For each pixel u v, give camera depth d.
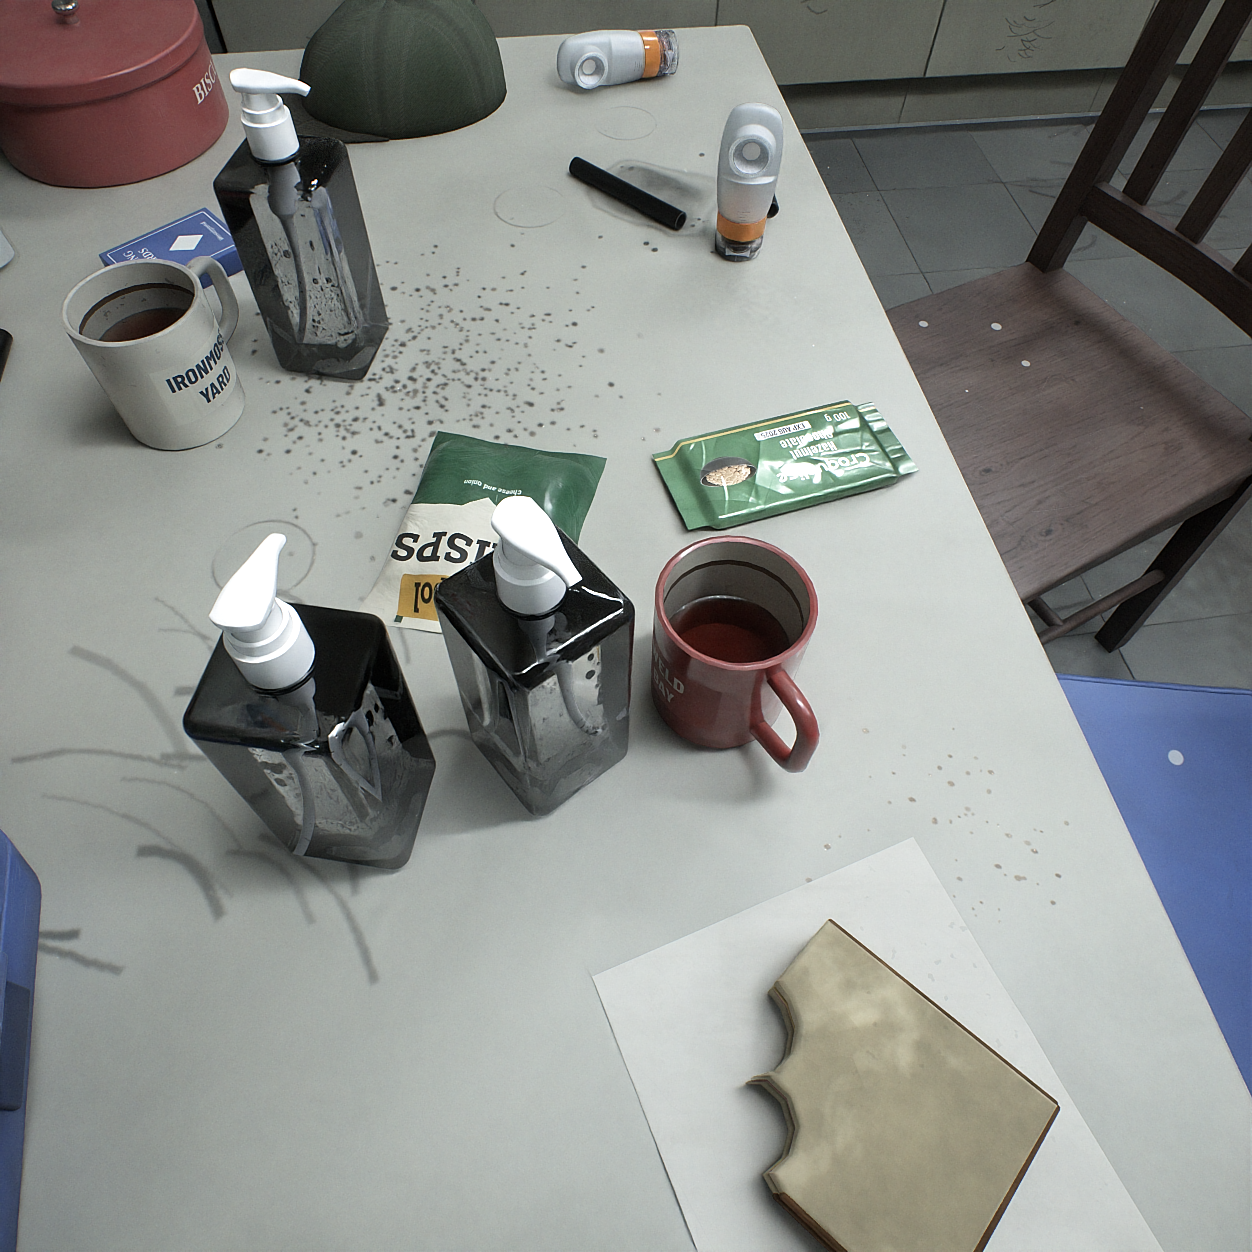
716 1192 0.386
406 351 0.669
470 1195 0.385
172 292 0.594
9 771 0.484
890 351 0.680
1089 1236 0.380
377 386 0.648
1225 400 1.067
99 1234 0.374
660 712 0.503
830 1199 0.361
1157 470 1.003
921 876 0.463
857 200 2.053
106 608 0.542
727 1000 0.429
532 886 0.457
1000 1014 0.427
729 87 0.884
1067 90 2.212
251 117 0.514
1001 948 0.445
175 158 0.782
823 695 0.520
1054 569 0.926
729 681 0.432
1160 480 0.995
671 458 0.609
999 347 1.108
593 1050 0.417
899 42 1.992
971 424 1.036
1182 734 0.815
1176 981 0.438
